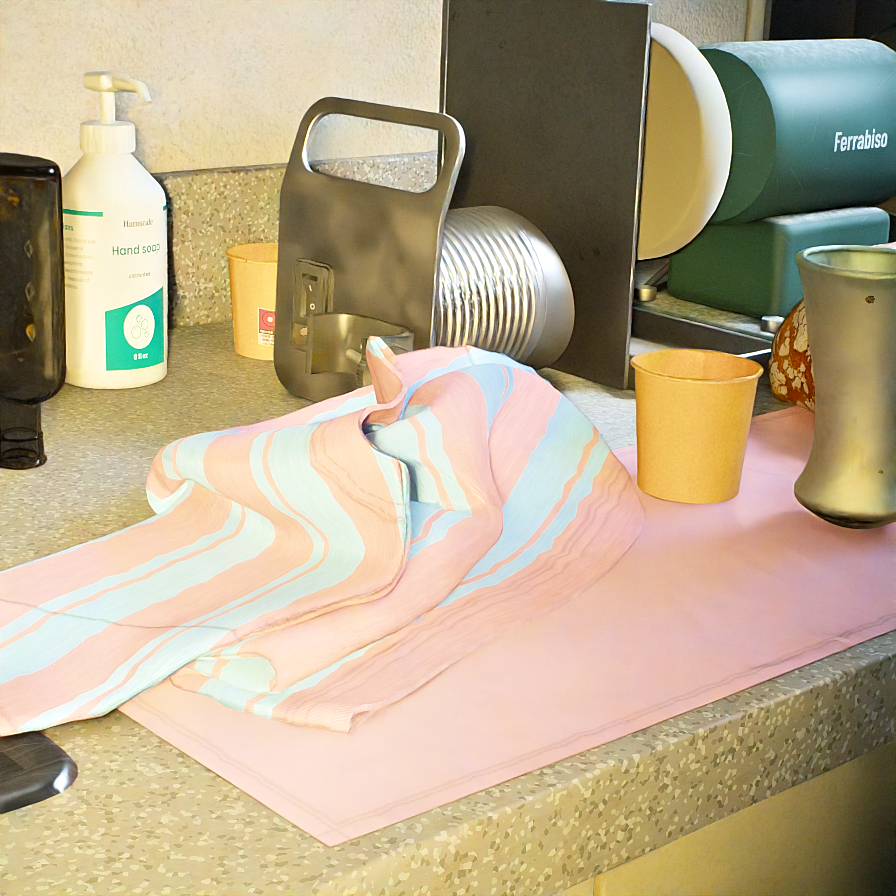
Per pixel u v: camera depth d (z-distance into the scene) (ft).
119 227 3.241
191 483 2.624
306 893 1.676
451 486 2.524
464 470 2.513
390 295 3.119
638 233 3.564
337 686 2.063
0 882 1.662
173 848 1.734
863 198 3.942
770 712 2.111
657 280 4.180
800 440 3.164
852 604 2.412
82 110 3.613
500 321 3.257
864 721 2.255
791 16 4.376
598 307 3.475
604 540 2.582
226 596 2.247
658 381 2.750
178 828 1.772
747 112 3.640
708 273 3.896
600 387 3.478
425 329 3.078
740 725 2.077
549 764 1.931
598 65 3.371
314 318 3.133
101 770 1.884
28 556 2.483
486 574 2.427
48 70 3.542
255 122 3.897
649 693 2.114
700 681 2.152
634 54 3.298
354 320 3.162
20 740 1.914
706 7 4.757
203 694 2.048
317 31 3.948
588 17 3.370
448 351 2.921
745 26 4.878
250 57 3.848
